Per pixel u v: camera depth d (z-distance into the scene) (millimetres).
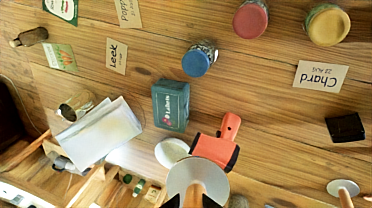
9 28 1742
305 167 569
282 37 427
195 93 563
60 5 558
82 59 633
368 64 400
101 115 639
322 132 502
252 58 468
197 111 595
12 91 2210
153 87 534
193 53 414
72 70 668
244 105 534
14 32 1747
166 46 521
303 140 530
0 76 2144
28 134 2575
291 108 498
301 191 617
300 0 385
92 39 584
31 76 1969
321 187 586
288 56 442
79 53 625
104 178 2072
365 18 367
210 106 569
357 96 436
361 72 411
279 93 489
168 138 645
